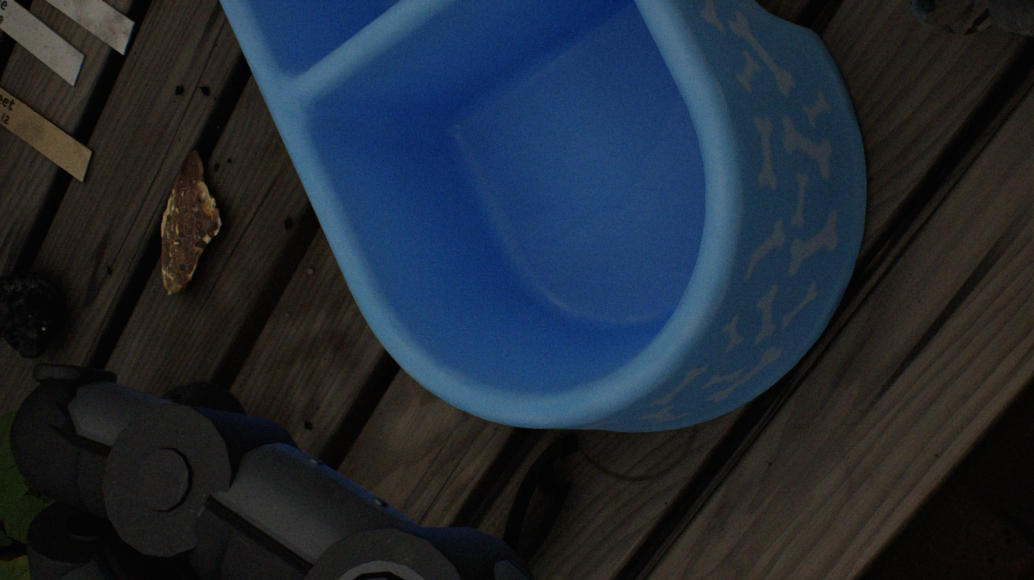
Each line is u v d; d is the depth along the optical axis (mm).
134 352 639
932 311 444
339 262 466
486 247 512
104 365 668
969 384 440
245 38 475
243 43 476
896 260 449
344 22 509
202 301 612
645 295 490
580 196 499
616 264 494
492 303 495
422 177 503
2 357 689
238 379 607
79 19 630
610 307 498
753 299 412
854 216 443
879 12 441
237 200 595
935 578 1261
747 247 397
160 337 629
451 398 447
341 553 144
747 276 403
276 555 149
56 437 164
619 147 488
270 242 588
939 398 446
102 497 162
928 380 447
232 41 585
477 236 511
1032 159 422
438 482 556
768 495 481
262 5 481
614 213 492
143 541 156
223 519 152
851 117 444
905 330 449
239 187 593
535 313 502
